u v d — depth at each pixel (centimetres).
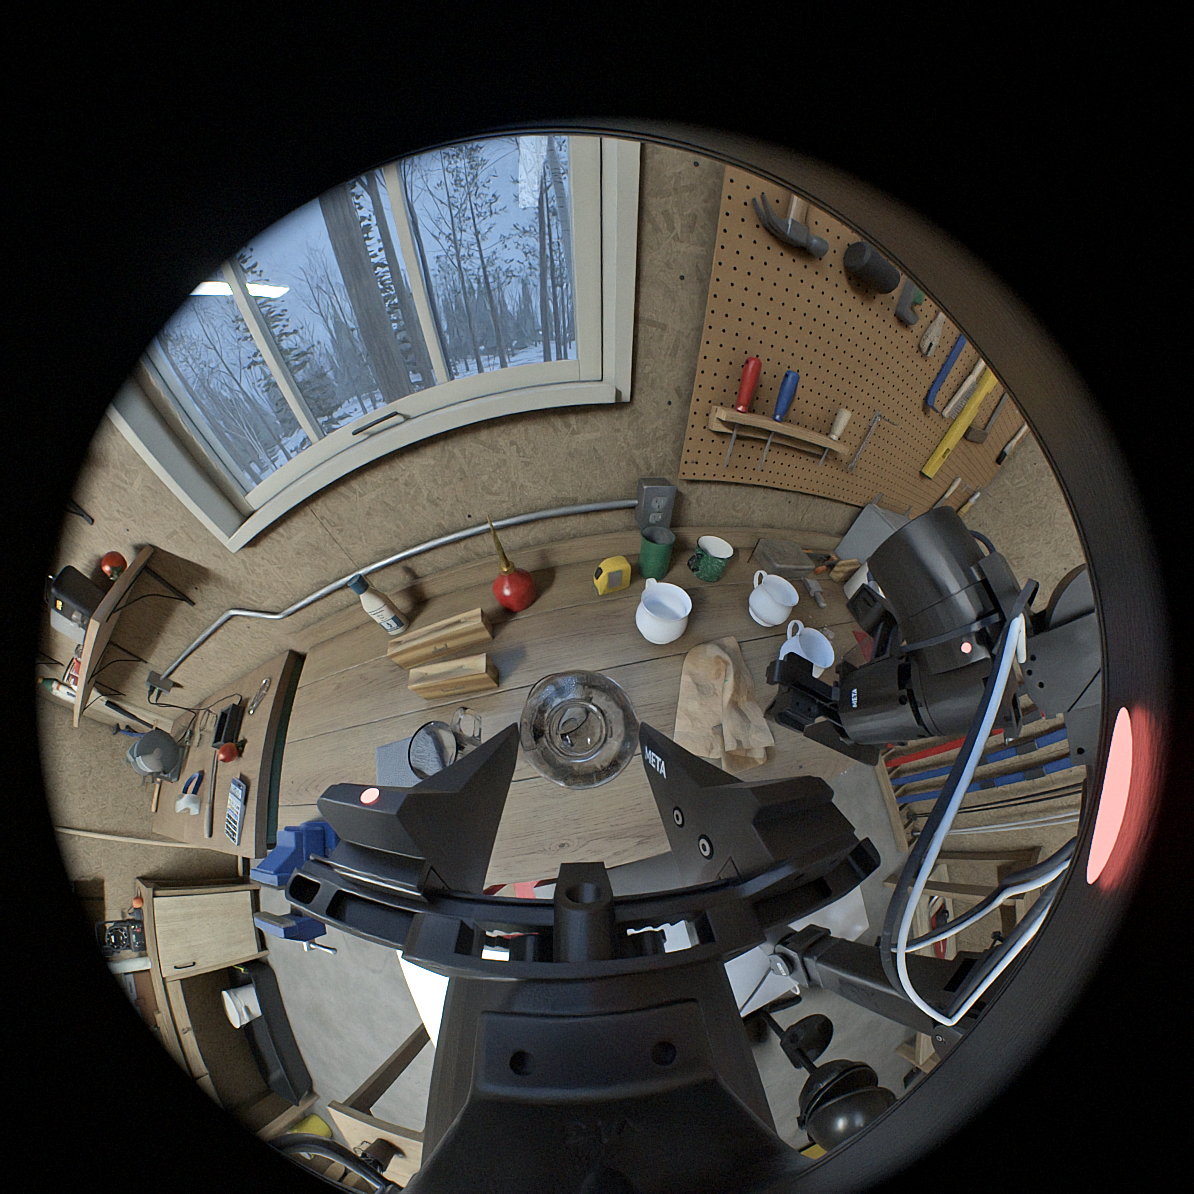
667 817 9.5
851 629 53.4
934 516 5.5
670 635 45.3
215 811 26.3
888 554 8.2
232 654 38.4
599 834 36.0
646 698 45.2
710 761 40.6
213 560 18.8
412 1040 41.8
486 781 8.4
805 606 55.7
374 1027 49.4
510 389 27.5
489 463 35.2
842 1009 55.4
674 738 42.0
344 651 50.4
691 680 46.1
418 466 30.7
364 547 39.1
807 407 27.8
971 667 5.5
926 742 92.8
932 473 32.5
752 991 24.5
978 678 5.2
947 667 6.6
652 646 49.7
